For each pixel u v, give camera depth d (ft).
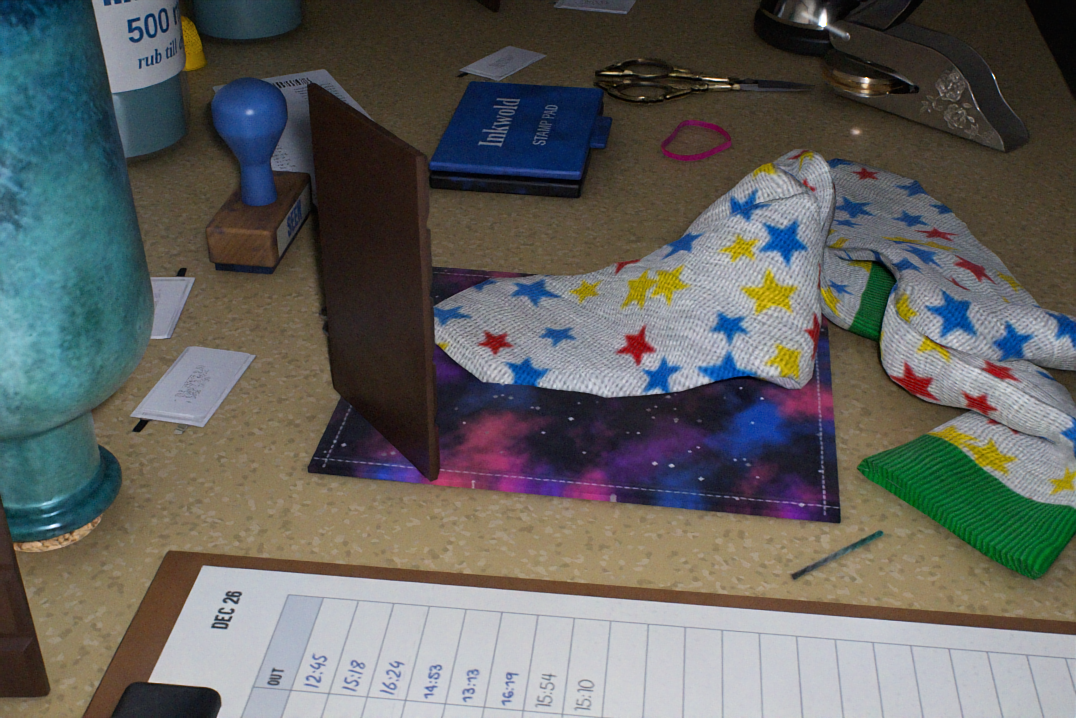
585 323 1.767
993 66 2.662
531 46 2.747
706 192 2.182
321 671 1.277
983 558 1.438
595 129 2.282
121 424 1.638
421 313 1.413
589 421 1.629
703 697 1.251
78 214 1.212
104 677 1.277
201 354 1.764
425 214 1.353
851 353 1.778
